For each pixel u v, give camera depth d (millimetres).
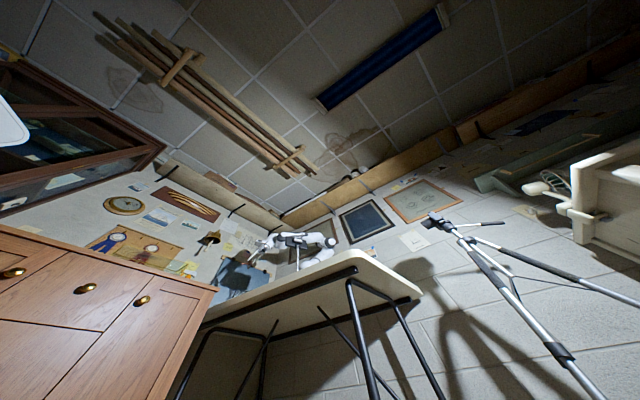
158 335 653
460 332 766
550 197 956
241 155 2026
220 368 1016
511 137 1423
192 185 1776
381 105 1786
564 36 1531
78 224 1023
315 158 2105
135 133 1309
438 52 1549
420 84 1691
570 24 1484
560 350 351
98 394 492
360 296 874
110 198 1222
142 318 654
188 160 2026
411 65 1594
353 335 992
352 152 2086
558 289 703
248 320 983
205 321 955
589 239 722
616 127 941
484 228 1026
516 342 664
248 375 838
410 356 798
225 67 1524
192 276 1149
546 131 1281
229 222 1885
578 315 633
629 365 521
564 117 1284
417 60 1574
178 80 1437
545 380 576
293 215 2118
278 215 2417
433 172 1626
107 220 1135
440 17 1345
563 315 651
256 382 1087
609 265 677
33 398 427
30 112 899
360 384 825
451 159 1627
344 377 874
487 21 1441
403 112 1841
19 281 531
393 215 1509
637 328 555
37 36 1342
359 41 1470
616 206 542
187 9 1301
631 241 595
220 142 1920
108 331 575
